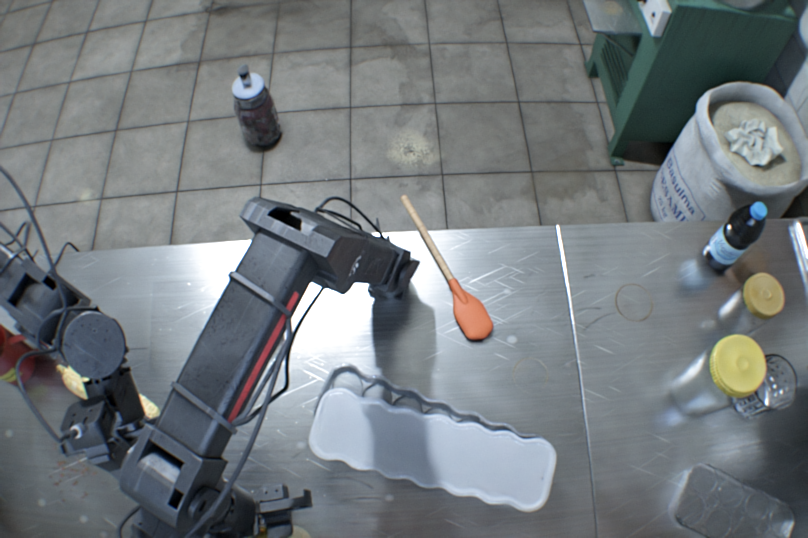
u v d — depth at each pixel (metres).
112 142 2.115
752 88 1.612
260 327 0.481
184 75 2.239
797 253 0.977
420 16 2.359
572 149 2.107
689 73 1.674
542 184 2.047
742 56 1.590
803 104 1.610
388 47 2.287
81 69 2.274
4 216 1.992
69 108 2.189
